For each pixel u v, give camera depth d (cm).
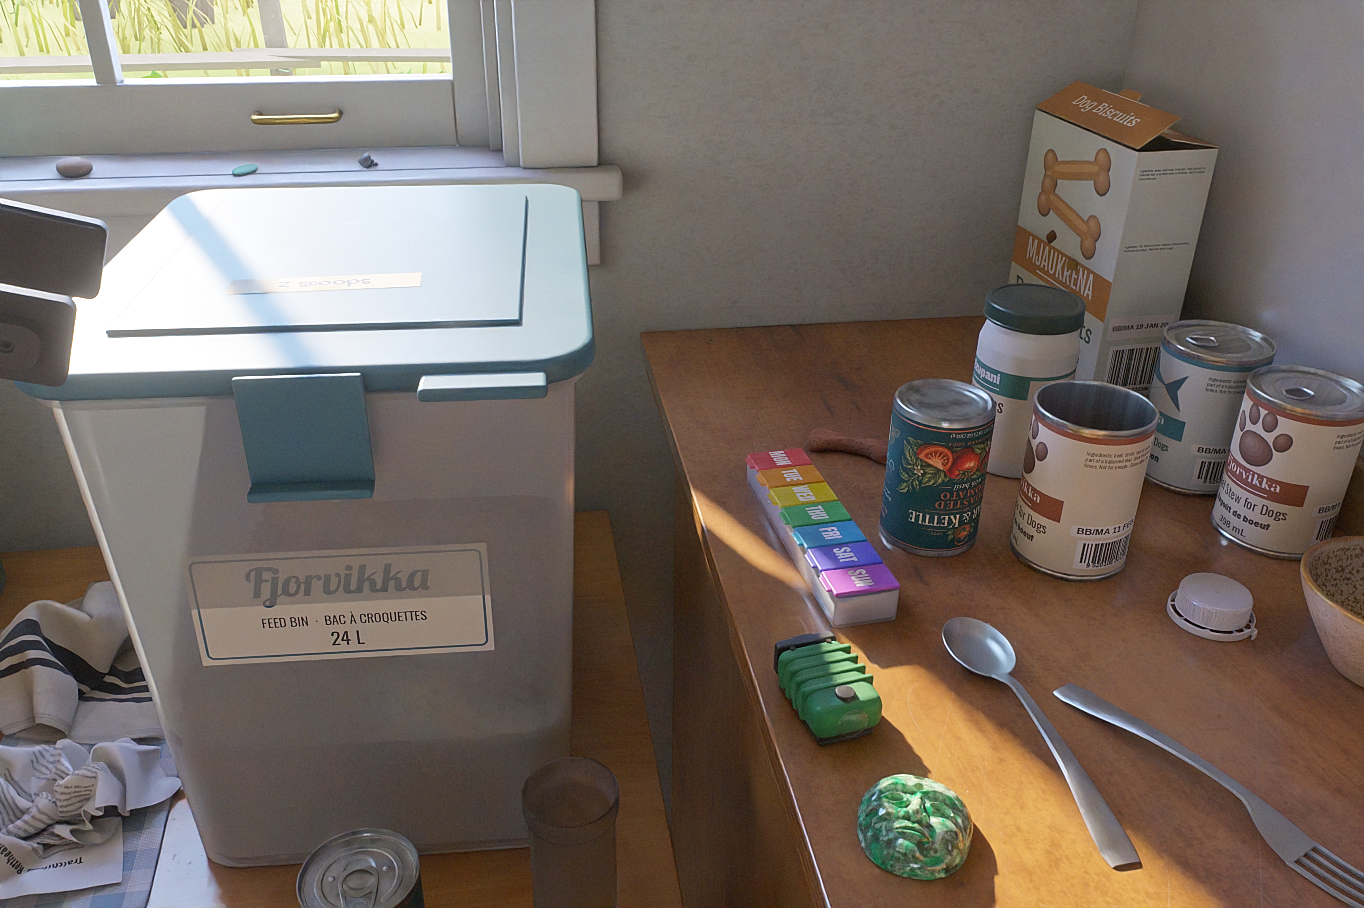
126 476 68.8
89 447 64.1
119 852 77.4
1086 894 51.9
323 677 76.9
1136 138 87.4
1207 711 62.9
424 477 98.0
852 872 52.8
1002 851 54.0
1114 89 106.9
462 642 68.2
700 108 101.8
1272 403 73.1
